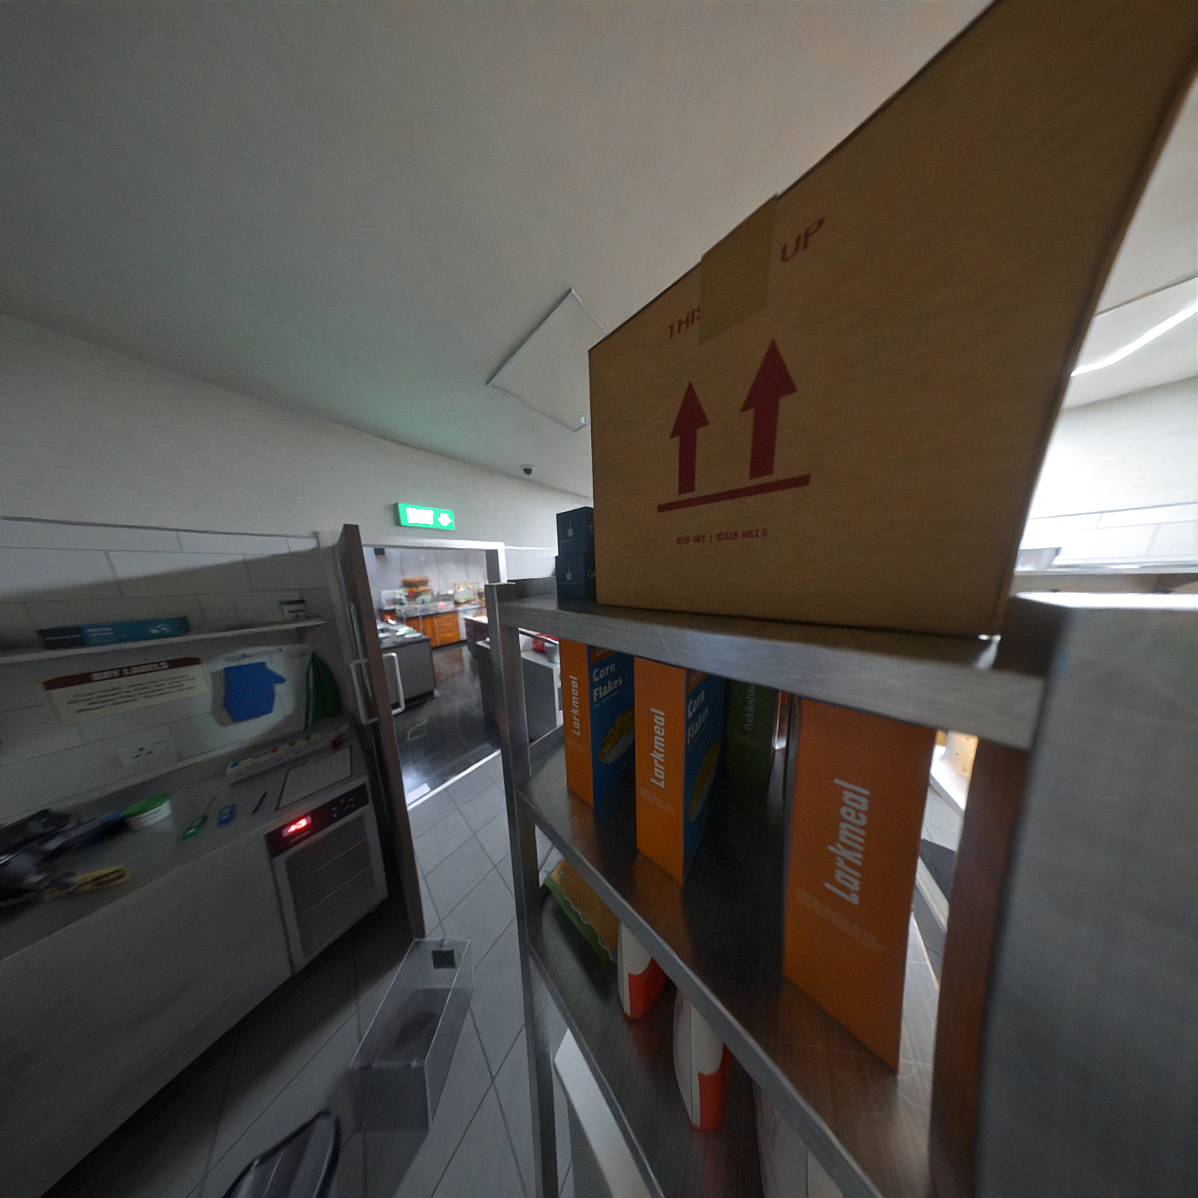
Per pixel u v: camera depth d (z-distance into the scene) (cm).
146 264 79.7
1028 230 13.1
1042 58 12.8
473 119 54.5
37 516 100.9
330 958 125.4
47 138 61.4
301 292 84.1
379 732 121.8
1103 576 175.7
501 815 188.4
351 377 117.5
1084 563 178.5
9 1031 77.6
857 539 17.4
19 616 100.0
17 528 98.9
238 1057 105.3
